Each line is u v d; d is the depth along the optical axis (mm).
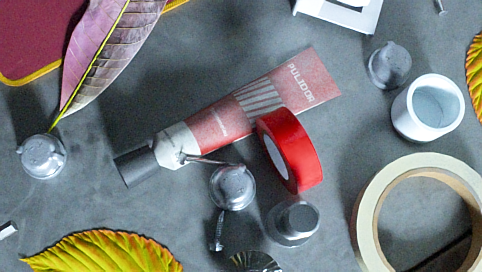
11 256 374
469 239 394
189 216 386
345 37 418
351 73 413
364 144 403
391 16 424
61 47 402
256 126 382
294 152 343
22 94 397
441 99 398
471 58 419
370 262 369
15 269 373
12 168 386
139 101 401
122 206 385
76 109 393
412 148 404
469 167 385
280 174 381
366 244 371
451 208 397
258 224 388
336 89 408
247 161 396
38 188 385
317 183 363
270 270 367
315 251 386
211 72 408
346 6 424
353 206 393
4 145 389
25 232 378
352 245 386
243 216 388
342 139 403
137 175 365
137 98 401
